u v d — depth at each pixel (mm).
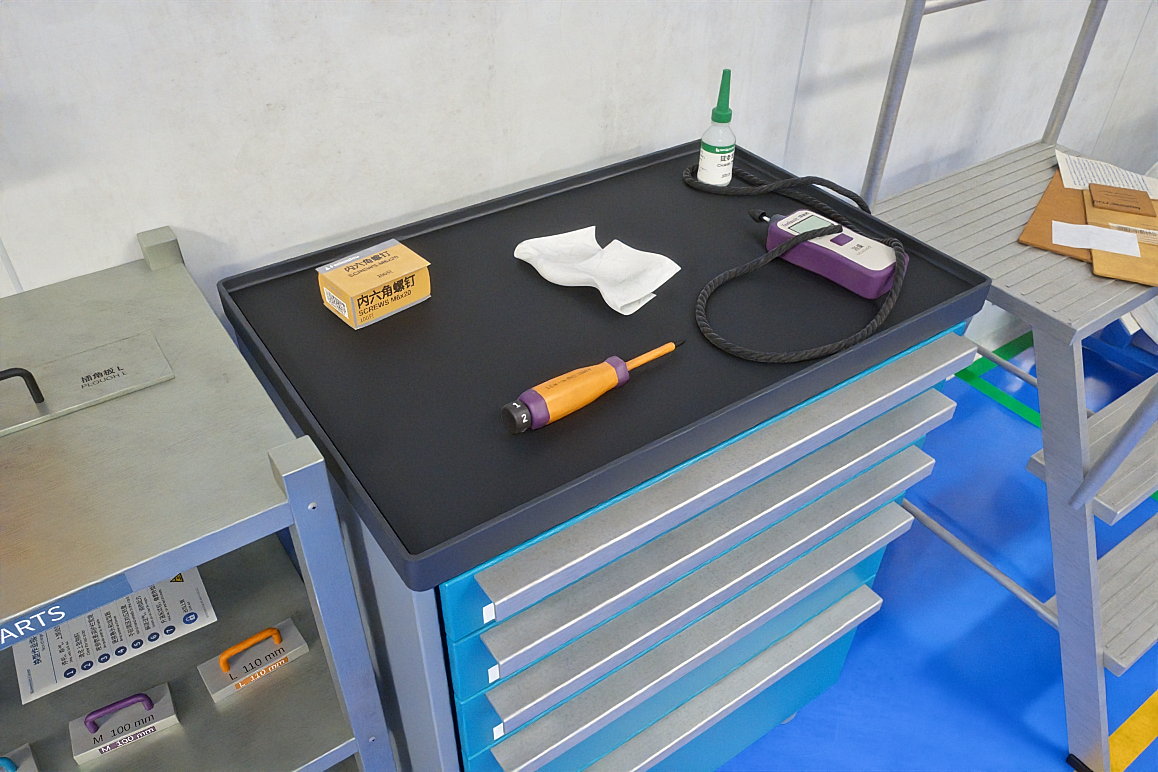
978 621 1754
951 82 1695
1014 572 1852
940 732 1568
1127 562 1553
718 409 810
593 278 935
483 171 1181
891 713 1595
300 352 865
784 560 960
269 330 892
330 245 1107
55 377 801
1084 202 1514
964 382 2349
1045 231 1437
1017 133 1945
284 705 953
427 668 765
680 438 768
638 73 1243
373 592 837
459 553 675
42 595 622
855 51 1485
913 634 1728
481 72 1099
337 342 879
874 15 1464
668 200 1126
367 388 824
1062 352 1265
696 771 1272
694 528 853
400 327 900
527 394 767
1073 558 1373
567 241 1018
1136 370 2171
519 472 742
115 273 950
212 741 919
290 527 743
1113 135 2231
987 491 2036
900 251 950
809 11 1370
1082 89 2010
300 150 1018
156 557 652
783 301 950
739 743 1316
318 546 739
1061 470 1335
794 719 1583
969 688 1637
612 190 1144
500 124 1156
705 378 845
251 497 699
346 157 1056
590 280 940
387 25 998
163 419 769
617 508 763
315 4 940
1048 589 1819
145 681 971
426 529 691
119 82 871
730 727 1254
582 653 847
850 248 972
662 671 947
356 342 879
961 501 2010
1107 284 1326
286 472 679
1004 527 1950
